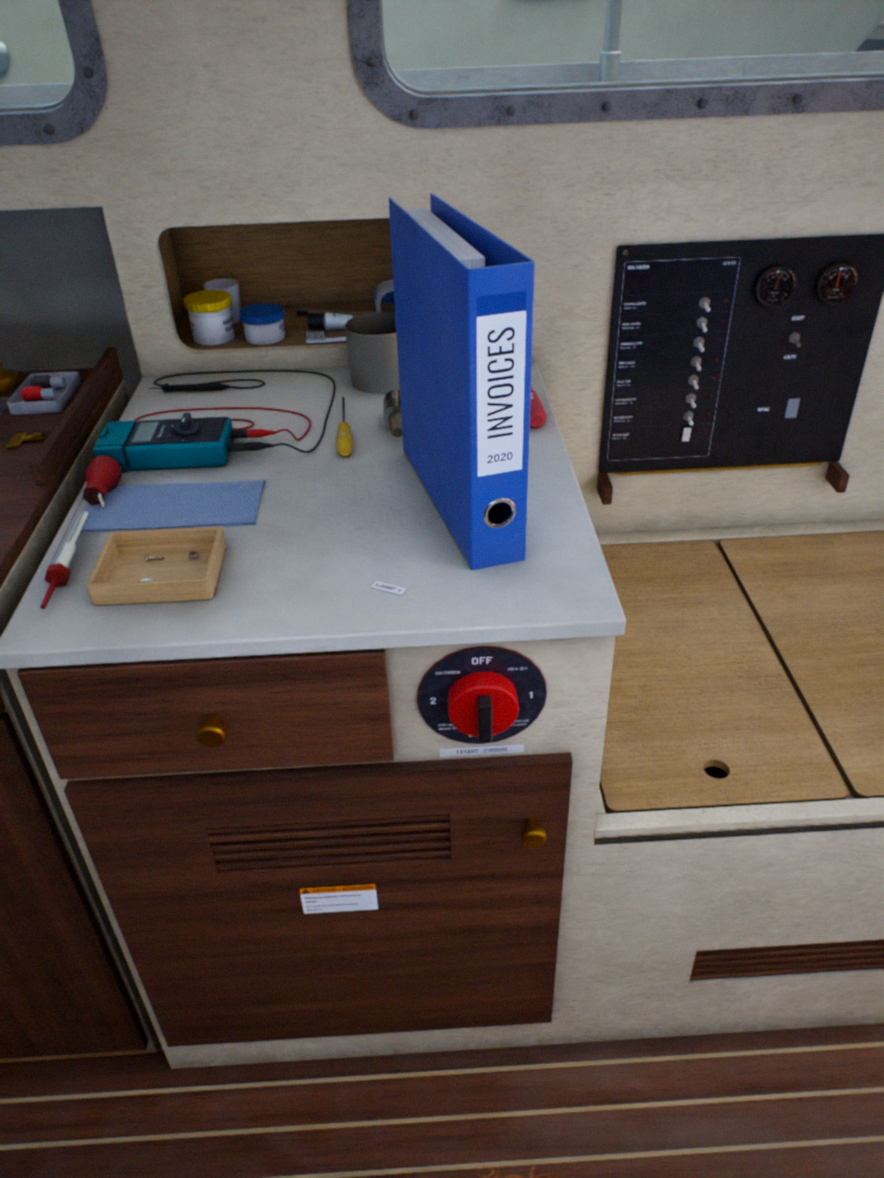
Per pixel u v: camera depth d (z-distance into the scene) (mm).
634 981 1242
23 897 1081
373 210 1232
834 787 1091
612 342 1354
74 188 1195
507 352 793
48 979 1184
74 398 1172
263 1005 1205
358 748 930
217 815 979
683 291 1313
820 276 1305
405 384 1043
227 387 1300
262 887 1057
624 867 1092
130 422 1147
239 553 957
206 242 1456
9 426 1179
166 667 854
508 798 987
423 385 961
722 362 1381
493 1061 1313
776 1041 1325
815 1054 1308
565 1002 1265
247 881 1049
